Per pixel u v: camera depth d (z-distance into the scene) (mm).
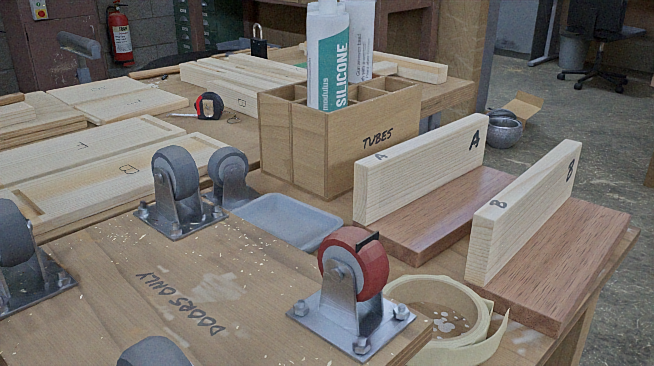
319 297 382
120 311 370
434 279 472
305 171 666
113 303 378
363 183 546
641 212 2303
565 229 562
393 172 569
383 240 550
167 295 387
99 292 389
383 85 769
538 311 440
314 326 354
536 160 2820
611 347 1546
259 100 686
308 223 600
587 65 4881
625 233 594
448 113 3199
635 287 1811
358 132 657
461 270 527
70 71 3438
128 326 356
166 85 1137
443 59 3105
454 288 463
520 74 4526
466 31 2946
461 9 2925
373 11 718
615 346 1550
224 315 368
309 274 413
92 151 759
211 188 688
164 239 457
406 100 714
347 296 339
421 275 477
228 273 413
